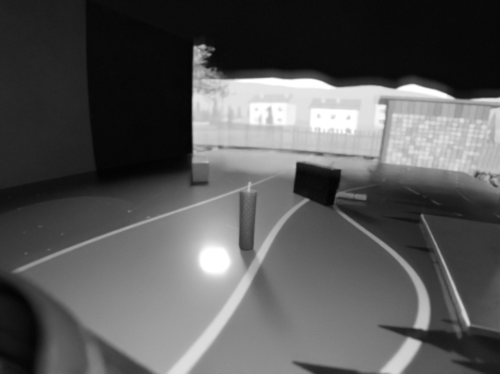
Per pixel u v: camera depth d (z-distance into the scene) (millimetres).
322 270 273
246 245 317
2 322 78
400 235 360
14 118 733
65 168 956
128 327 179
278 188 639
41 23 702
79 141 987
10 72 677
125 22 2187
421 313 191
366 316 194
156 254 304
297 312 204
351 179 763
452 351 147
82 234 348
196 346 164
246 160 1108
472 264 248
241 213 303
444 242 308
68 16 772
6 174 750
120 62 2308
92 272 254
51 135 870
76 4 778
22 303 70
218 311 206
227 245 336
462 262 254
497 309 173
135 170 860
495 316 165
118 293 222
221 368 145
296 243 342
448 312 189
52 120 858
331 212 467
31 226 363
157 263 283
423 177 832
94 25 1923
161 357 152
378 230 381
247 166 955
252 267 282
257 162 1057
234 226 400
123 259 287
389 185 693
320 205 508
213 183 681
